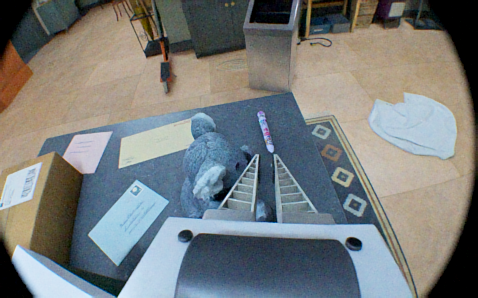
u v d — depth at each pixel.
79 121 2.024
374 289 0.057
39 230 0.362
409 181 1.181
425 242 0.962
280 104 0.610
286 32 1.415
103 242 0.428
